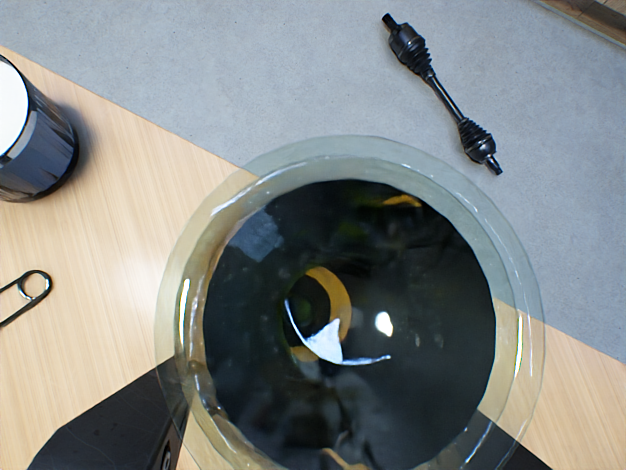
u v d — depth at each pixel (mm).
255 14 1389
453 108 1337
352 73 1387
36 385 351
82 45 1316
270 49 1373
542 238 1354
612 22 1438
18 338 356
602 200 1396
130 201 383
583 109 1445
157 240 380
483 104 1413
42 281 365
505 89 1430
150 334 366
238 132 1317
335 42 1399
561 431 385
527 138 1407
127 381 358
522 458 110
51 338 358
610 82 1473
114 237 376
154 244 379
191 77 1332
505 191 1369
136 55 1327
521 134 1408
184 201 388
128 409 109
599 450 386
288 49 1379
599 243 1370
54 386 352
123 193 384
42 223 373
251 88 1345
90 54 1314
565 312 1321
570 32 1491
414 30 1339
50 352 356
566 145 1416
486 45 1451
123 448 96
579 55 1479
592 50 1487
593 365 398
